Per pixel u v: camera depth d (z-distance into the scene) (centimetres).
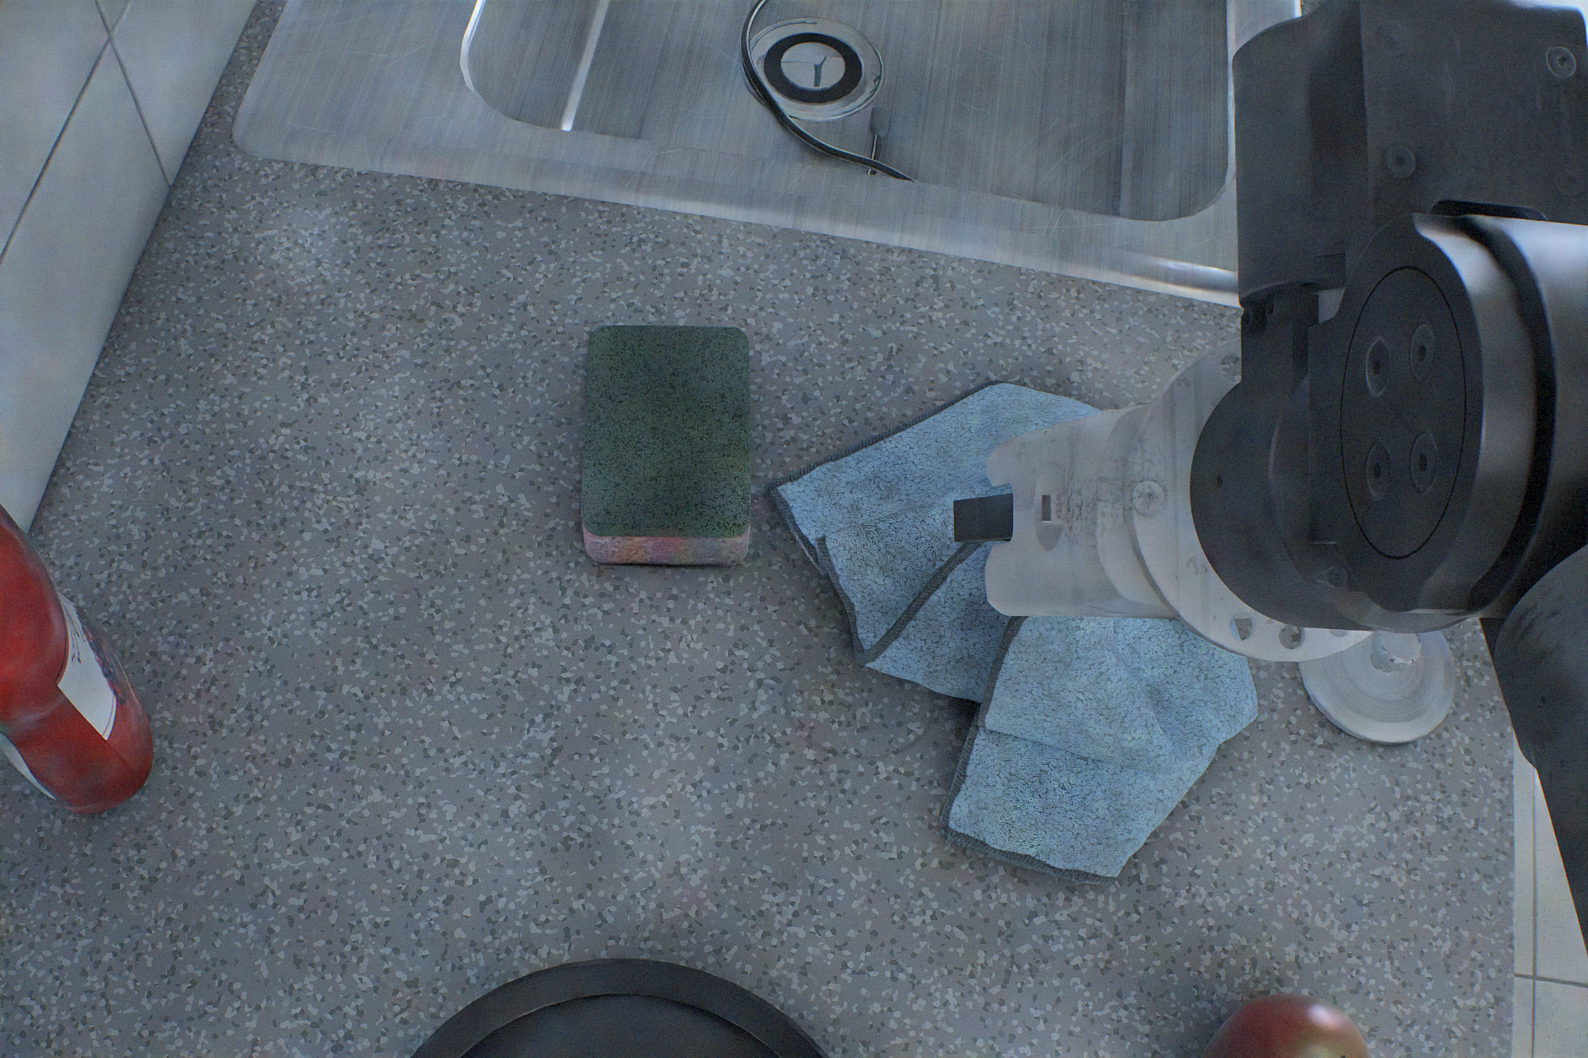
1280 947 57.3
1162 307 68.5
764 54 96.4
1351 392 23.6
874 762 60.0
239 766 59.7
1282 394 29.1
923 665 58.8
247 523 63.8
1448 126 25.1
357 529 63.7
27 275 58.9
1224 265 69.2
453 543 63.5
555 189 70.4
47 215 59.4
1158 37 91.3
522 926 57.4
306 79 73.1
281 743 60.1
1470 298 19.6
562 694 61.0
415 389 66.4
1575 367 19.0
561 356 67.0
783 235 69.7
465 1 75.1
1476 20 25.0
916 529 58.5
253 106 72.2
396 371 66.7
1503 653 20.4
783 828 59.0
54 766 54.1
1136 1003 56.4
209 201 70.4
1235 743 60.4
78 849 58.3
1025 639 54.4
